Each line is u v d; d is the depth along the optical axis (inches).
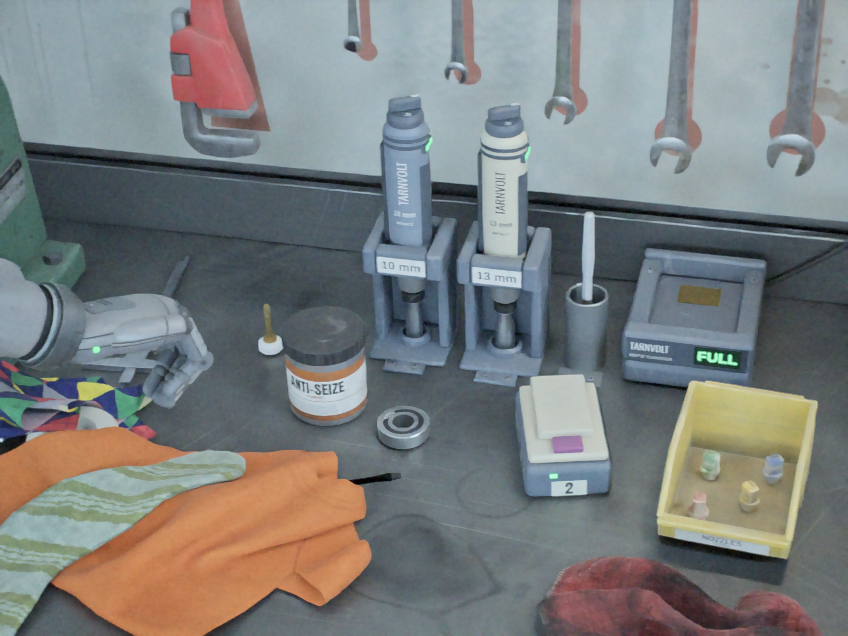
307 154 66.12
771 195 62.08
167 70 65.45
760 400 55.35
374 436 58.74
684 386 60.02
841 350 62.01
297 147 66.04
